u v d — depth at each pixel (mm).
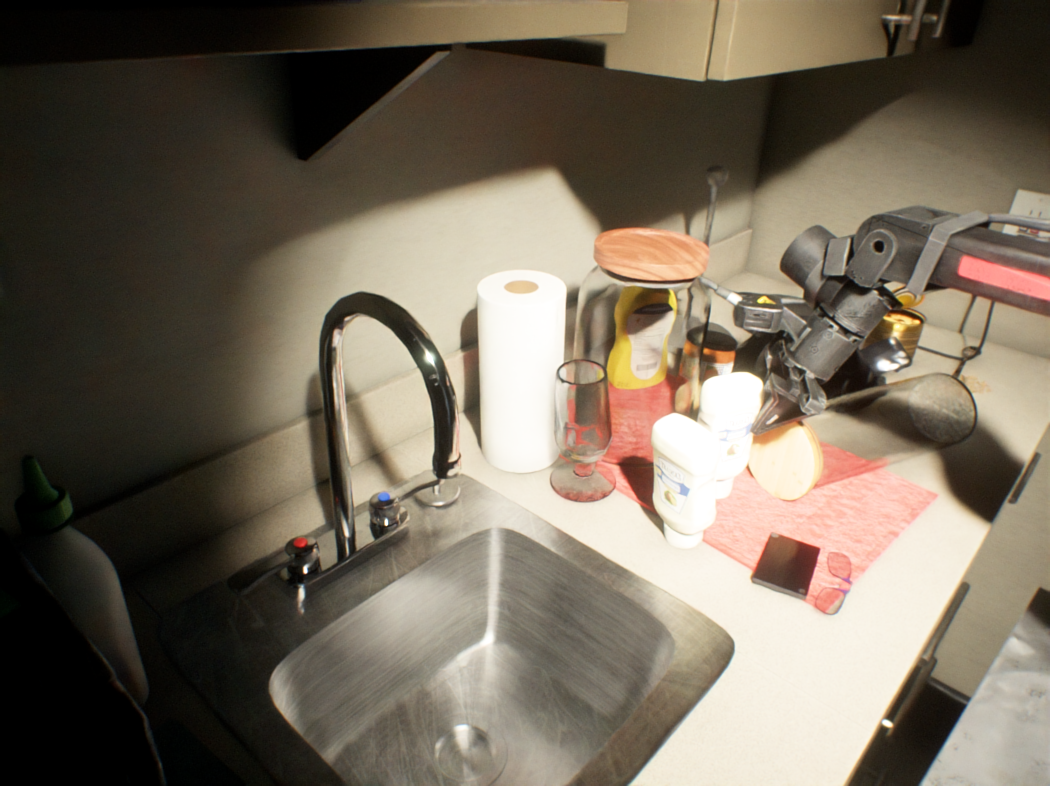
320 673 723
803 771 604
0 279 594
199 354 745
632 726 629
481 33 552
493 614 886
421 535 826
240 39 425
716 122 1332
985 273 659
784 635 728
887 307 765
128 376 699
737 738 628
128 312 678
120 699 313
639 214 1251
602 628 795
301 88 706
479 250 993
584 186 1113
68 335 647
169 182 665
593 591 789
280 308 796
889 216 710
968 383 1199
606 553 819
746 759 611
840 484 940
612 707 802
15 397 633
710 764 606
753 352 1209
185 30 402
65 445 678
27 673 320
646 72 718
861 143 1379
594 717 809
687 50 684
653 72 713
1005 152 1239
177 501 768
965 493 941
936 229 676
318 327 842
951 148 1287
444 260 951
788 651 711
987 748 692
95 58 375
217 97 670
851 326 775
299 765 587
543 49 787
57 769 286
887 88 1321
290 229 771
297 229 778
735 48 668
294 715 705
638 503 897
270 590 746
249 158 712
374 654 775
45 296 623
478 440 1001
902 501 915
